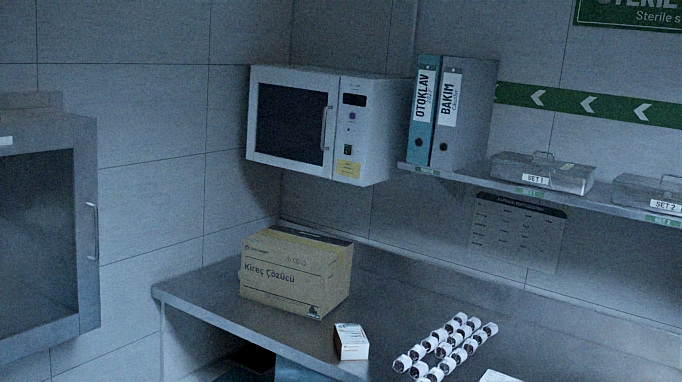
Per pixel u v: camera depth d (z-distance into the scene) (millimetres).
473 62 1665
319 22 2212
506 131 1889
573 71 1746
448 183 1878
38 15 1456
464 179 1674
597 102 1722
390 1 2038
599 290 1806
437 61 1665
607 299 1797
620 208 1456
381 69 2101
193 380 2147
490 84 1824
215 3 1937
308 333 1741
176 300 1900
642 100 1654
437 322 1882
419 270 2131
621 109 1689
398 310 1944
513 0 1809
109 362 1878
